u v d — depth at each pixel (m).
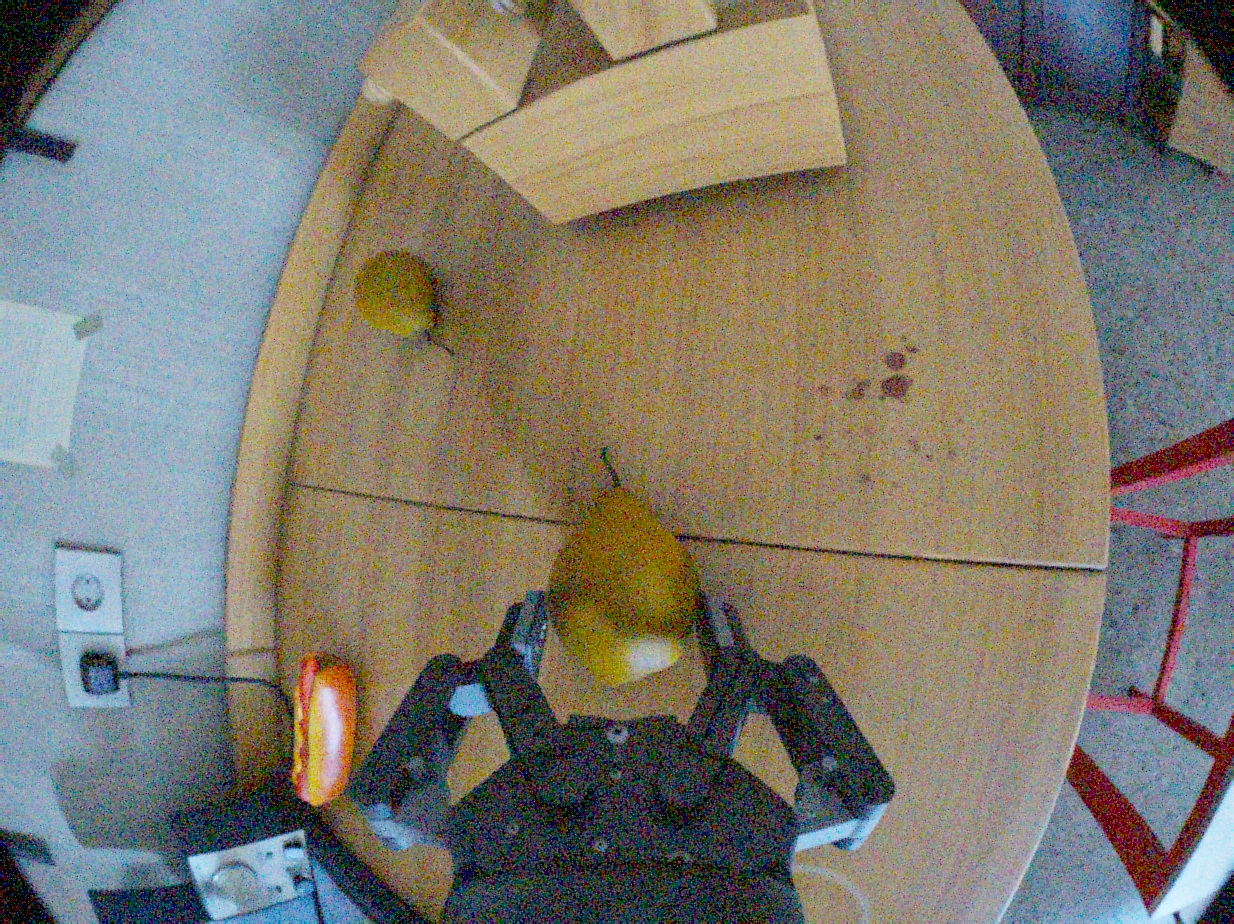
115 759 0.244
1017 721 0.129
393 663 0.306
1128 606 0.606
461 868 0.075
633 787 0.097
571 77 0.155
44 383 0.205
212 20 0.224
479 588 0.269
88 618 0.248
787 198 0.204
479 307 0.305
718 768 0.096
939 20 0.160
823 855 0.155
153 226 0.282
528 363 0.273
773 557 0.189
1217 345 0.481
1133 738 0.530
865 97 0.186
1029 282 0.144
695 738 0.105
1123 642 0.599
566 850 0.080
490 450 0.279
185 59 0.226
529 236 0.292
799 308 0.196
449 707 0.133
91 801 0.193
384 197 0.432
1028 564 0.138
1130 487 0.348
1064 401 0.135
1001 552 0.144
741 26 0.117
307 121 0.407
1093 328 0.129
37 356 0.192
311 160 0.429
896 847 0.141
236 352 0.400
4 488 0.166
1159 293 0.587
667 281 0.232
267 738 0.402
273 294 0.428
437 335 0.326
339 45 0.401
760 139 0.174
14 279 0.140
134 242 0.268
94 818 0.186
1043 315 0.141
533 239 0.289
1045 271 0.140
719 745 0.102
